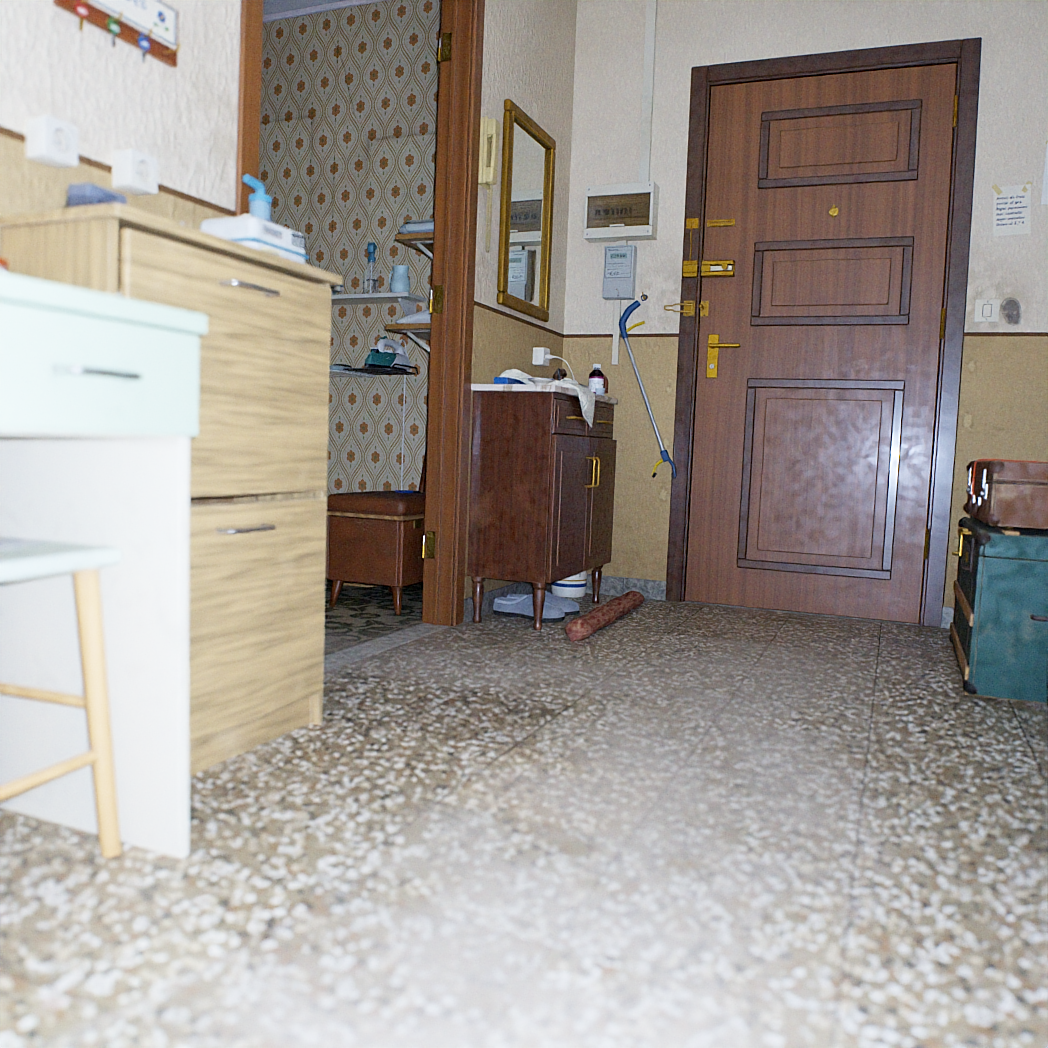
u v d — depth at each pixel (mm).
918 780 1707
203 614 1542
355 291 4170
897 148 3264
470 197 2896
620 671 2486
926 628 3298
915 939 1130
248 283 1538
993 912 1203
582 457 3153
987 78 3140
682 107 3552
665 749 1842
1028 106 3098
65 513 1314
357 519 3193
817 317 3406
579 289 3764
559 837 1403
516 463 2971
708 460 3610
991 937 1138
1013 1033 940
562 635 2938
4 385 950
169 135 1729
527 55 3261
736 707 2170
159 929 1087
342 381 4229
